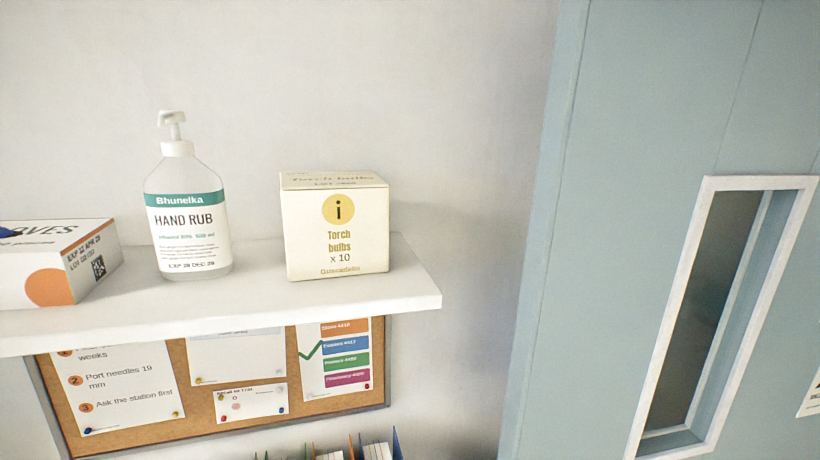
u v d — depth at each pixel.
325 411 0.782
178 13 0.515
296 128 0.603
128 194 0.569
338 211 0.493
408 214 0.704
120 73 0.519
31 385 0.621
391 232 0.700
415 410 0.868
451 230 0.740
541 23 0.655
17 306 0.417
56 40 0.490
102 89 0.519
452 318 0.811
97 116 0.528
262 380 0.718
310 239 0.493
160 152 0.563
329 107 0.606
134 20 0.505
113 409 0.656
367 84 0.610
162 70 0.531
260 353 0.697
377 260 0.534
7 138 0.509
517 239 0.789
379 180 0.524
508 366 0.903
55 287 0.420
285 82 0.577
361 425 0.839
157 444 0.700
